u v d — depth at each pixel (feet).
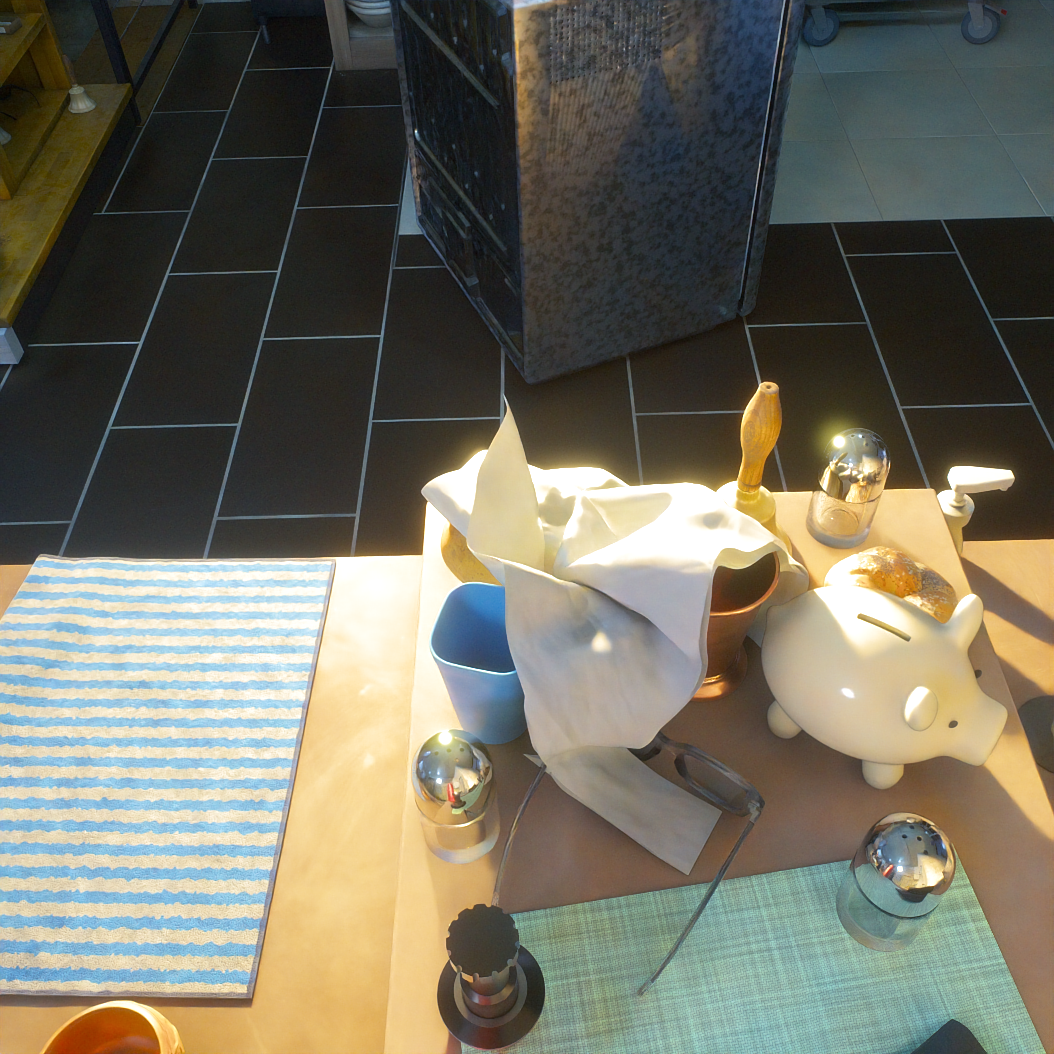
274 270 9.187
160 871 2.432
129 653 2.847
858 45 11.829
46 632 2.868
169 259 9.338
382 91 11.386
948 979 1.882
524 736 2.244
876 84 11.194
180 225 9.705
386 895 2.388
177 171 10.362
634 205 7.131
